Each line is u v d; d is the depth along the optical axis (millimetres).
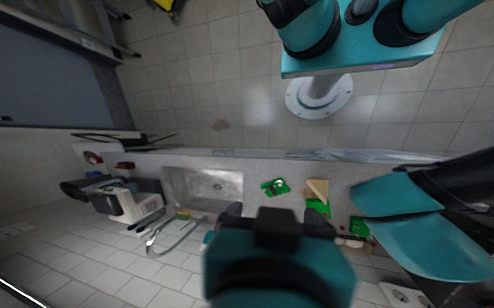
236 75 1292
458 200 129
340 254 85
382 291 478
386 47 426
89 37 1296
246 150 1277
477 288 303
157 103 1643
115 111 1654
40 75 1151
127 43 1462
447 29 862
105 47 1409
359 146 1238
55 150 1173
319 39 419
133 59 1513
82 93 1386
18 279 532
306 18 364
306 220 170
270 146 1465
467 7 307
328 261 78
